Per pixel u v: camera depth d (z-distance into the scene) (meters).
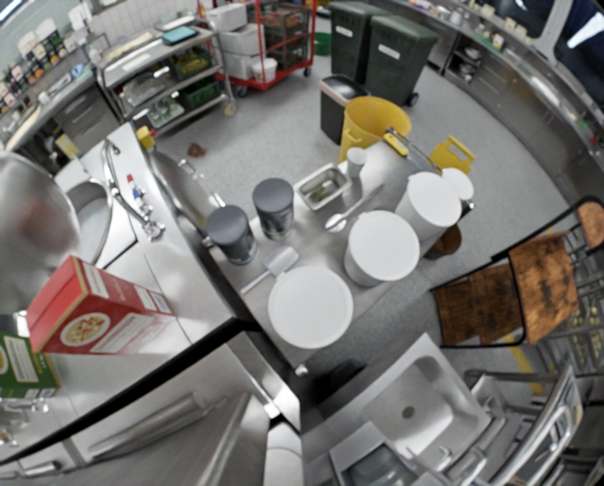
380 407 0.560
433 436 0.503
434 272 1.455
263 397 0.437
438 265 1.473
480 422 0.410
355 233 0.580
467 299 1.329
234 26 1.516
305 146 1.847
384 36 1.395
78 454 0.298
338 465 0.215
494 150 1.957
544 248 0.717
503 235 1.561
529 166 1.923
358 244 0.571
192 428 0.310
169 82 1.481
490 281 1.016
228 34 1.487
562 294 0.627
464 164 1.193
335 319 0.506
